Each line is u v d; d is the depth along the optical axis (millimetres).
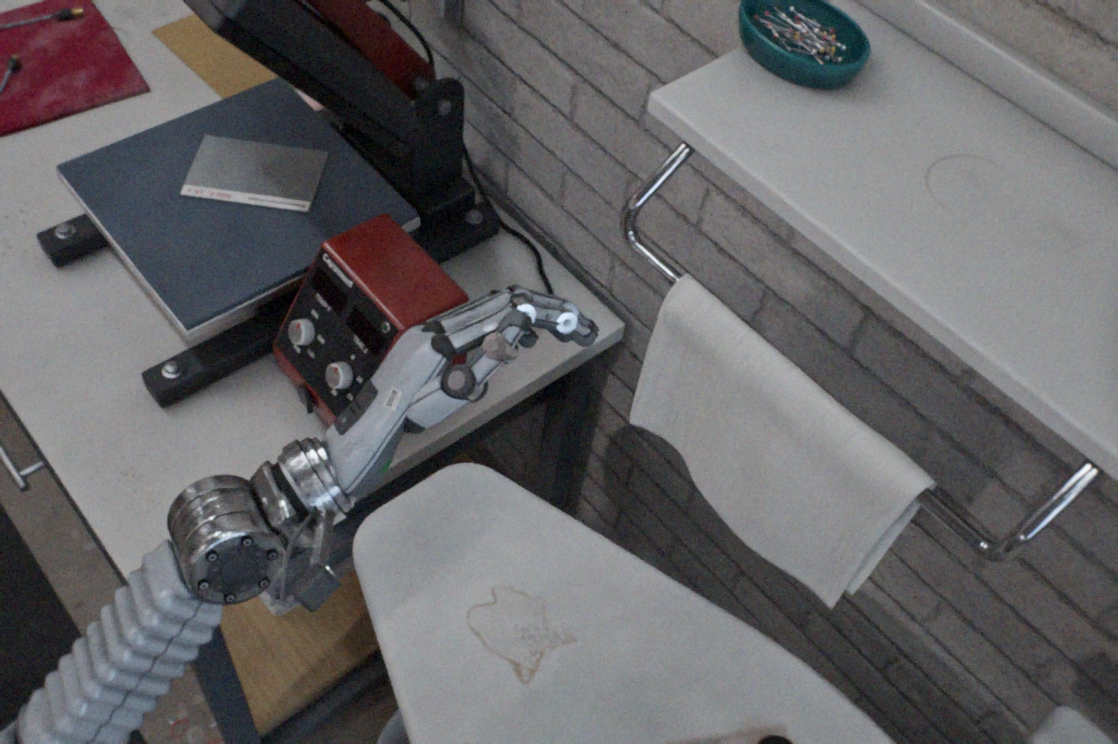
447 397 736
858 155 768
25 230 1393
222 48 1631
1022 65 793
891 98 808
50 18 1643
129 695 762
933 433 1062
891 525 776
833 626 1368
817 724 995
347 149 1352
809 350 1146
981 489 1048
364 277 1133
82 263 1367
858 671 1373
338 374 1135
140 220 1257
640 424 929
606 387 1530
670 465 1494
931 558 1156
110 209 1264
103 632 762
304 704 1880
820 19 840
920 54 842
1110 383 660
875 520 744
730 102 795
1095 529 963
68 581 1986
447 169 1394
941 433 1054
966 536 690
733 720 992
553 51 1249
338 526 1369
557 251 1456
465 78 1431
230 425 1238
